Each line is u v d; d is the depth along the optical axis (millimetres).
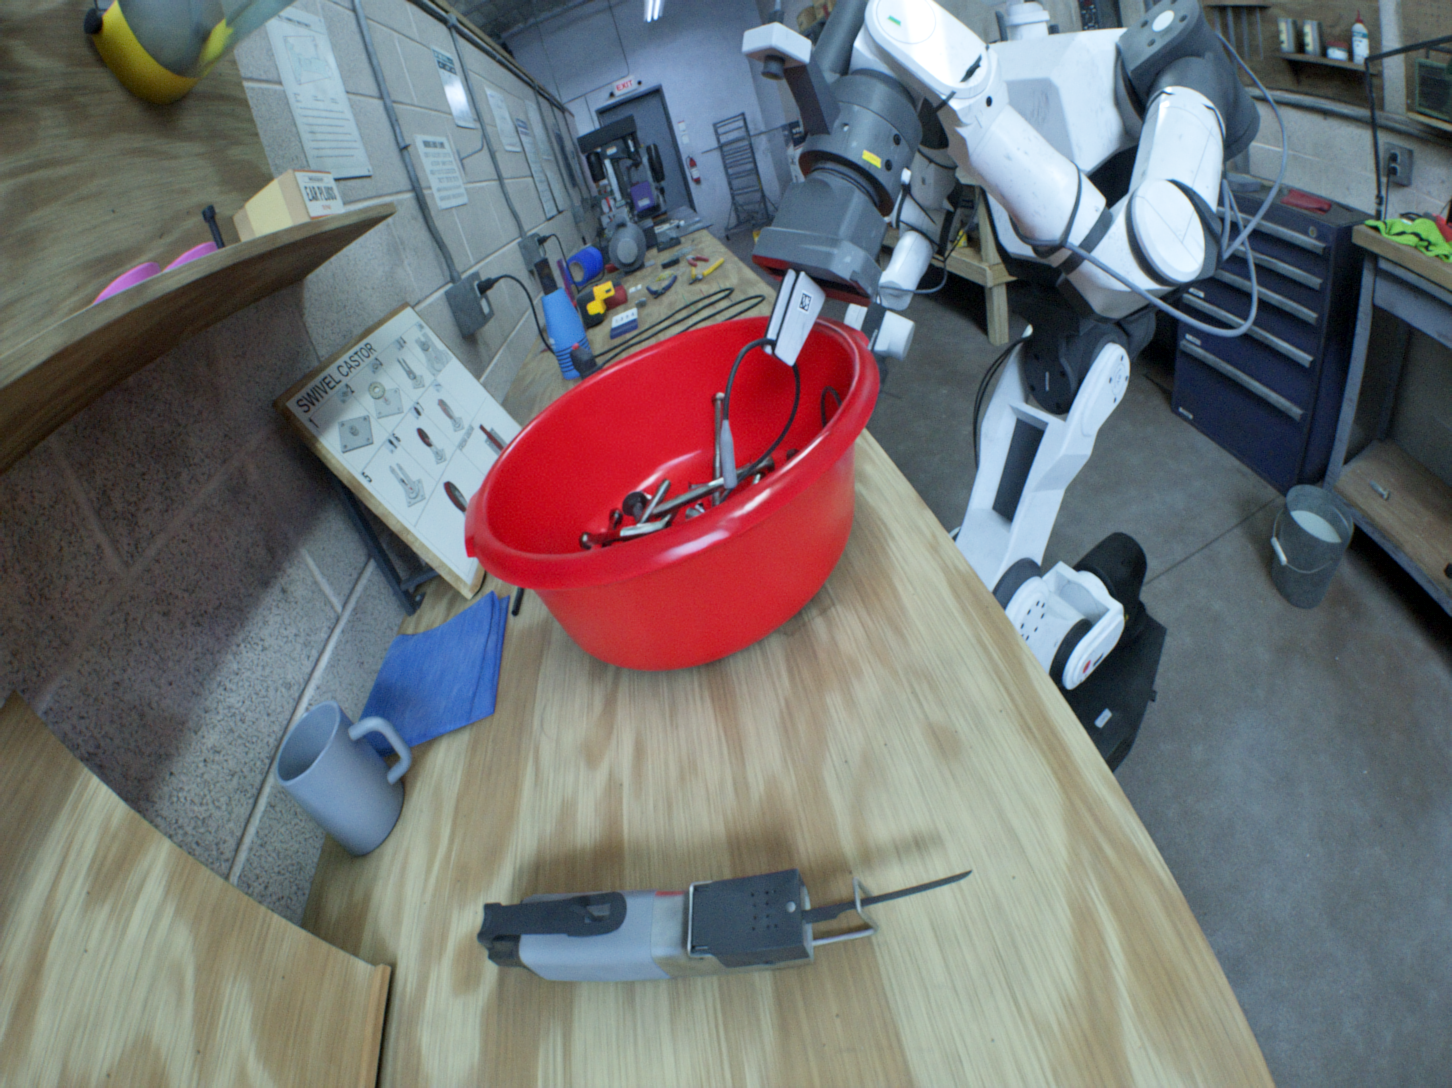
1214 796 876
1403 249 553
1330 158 918
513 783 412
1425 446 832
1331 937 520
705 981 267
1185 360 1676
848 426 369
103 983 127
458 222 1239
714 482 580
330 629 531
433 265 1041
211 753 325
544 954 262
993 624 381
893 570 457
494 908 285
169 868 204
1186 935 186
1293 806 747
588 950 258
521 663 521
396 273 867
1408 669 714
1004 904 244
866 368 420
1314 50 746
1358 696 784
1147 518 1521
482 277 1344
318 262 550
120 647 257
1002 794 289
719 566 371
